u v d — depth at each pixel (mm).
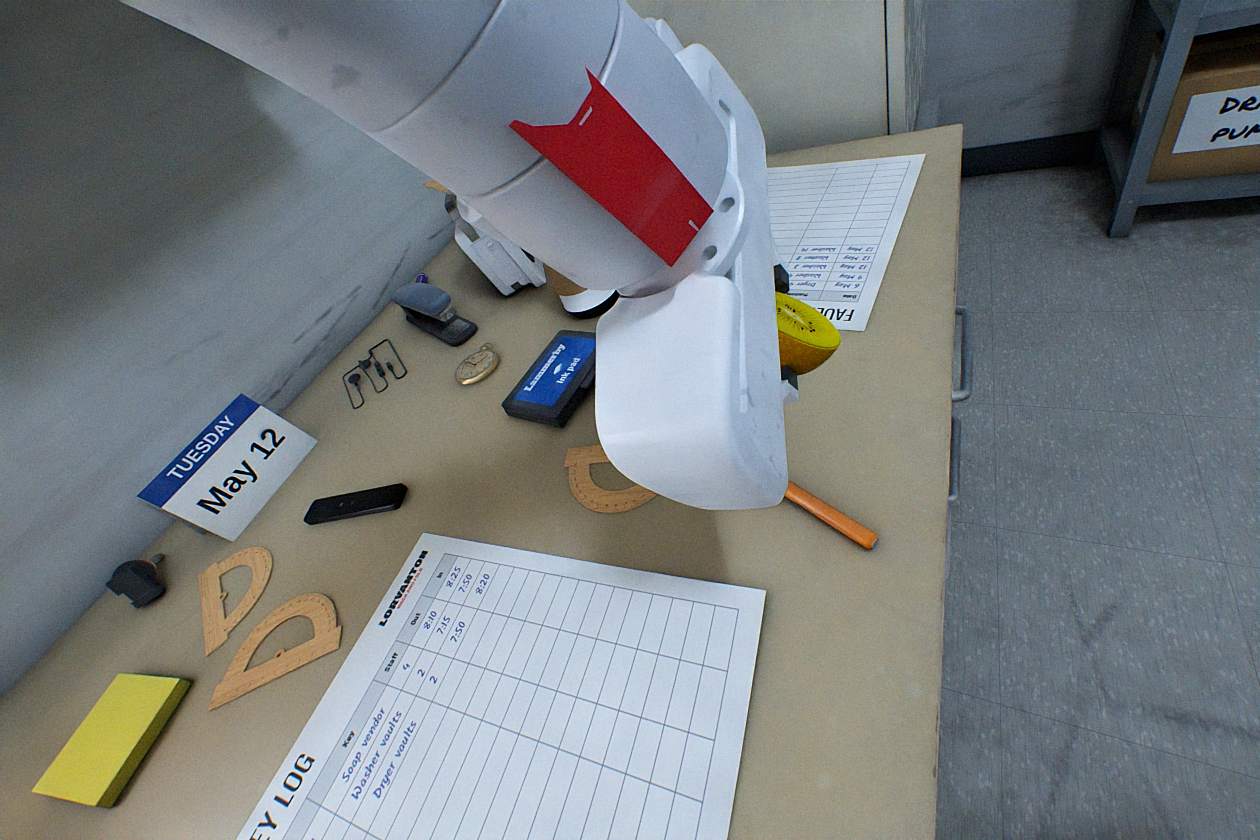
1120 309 1210
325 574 429
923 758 231
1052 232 1447
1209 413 993
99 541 513
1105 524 925
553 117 121
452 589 375
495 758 288
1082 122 1526
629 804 254
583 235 148
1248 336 1069
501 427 483
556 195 136
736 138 234
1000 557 945
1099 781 718
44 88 467
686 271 190
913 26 677
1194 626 794
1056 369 1161
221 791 330
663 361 172
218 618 433
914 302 418
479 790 280
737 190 188
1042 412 1104
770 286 233
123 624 470
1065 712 777
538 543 379
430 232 823
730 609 299
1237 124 1146
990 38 1457
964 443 1114
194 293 568
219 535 492
